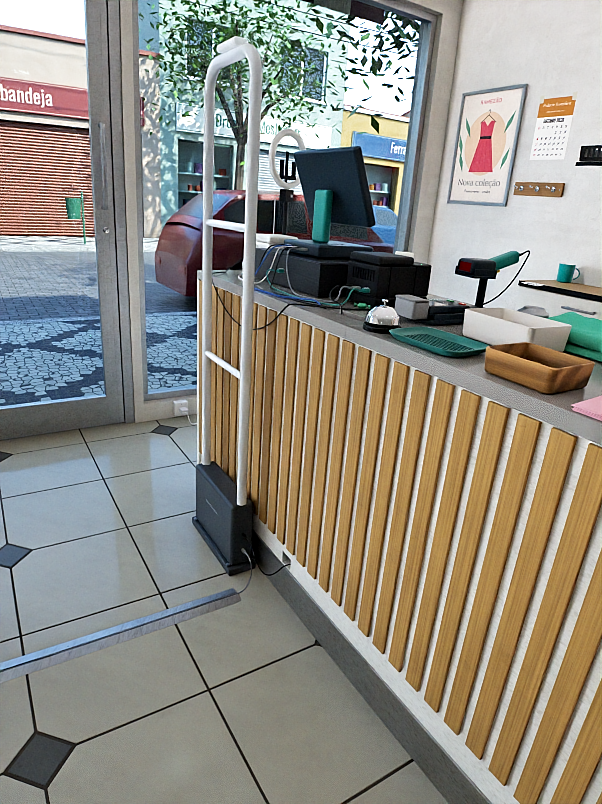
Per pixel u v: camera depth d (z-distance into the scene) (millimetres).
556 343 1055
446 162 3290
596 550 746
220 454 1948
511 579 876
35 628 1459
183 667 1378
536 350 934
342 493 1282
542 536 813
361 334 1136
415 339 1083
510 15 2766
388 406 1091
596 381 904
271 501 1628
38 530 1884
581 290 2378
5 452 2418
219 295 1762
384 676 1244
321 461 1346
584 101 2506
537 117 2727
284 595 1644
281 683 1354
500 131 2920
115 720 1219
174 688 1315
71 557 1760
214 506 1785
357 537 1252
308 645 1481
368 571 1231
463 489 953
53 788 1059
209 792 1081
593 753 778
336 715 1276
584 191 2575
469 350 980
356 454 1211
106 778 1090
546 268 2812
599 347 1030
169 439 2674
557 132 2647
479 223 3143
